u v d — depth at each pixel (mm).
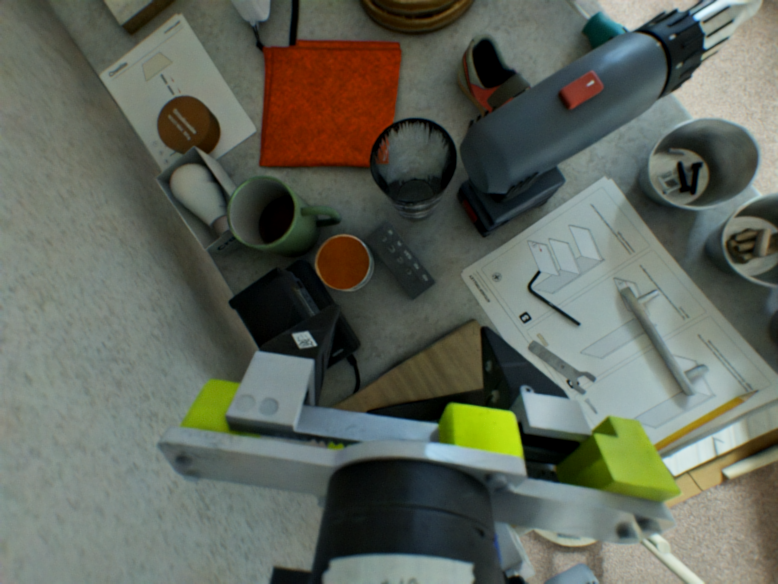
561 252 411
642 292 398
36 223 304
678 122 401
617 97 212
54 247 304
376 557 80
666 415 390
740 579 1005
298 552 340
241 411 111
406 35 448
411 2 409
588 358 402
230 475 118
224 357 421
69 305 283
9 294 250
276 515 342
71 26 513
